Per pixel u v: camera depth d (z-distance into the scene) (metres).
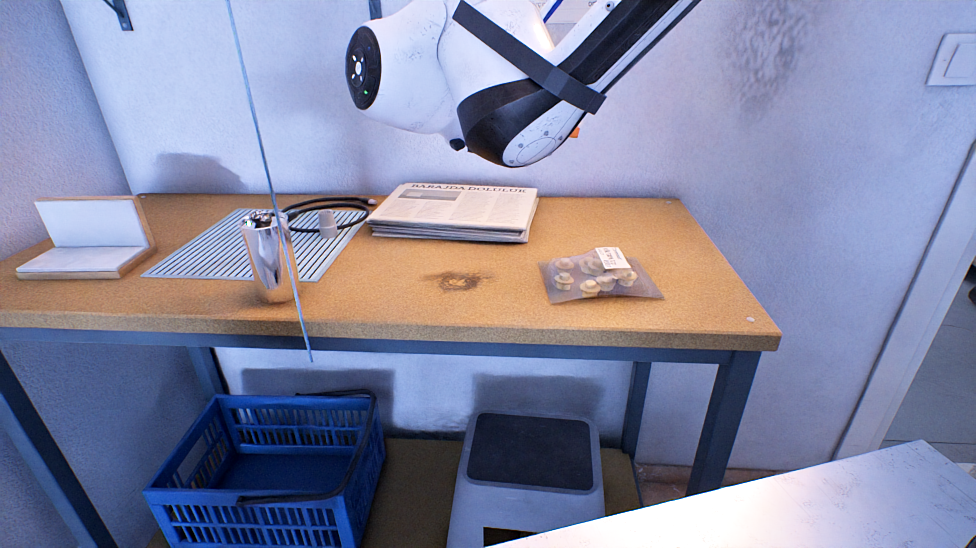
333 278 0.760
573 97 0.366
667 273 0.756
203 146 1.082
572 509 0.985
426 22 0.406
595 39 0.343
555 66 0.355
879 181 1.009
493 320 0.652
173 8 0.954
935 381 1.821
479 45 0.386
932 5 0.860
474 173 1.065
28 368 0.916
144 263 0.815
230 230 0.925
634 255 0.812
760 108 0.960
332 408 1.261
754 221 1.068
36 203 0.798
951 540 0.471
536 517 1.004
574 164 1.039
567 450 1.077
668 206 1.002
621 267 0.699
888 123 0.956
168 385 1.280
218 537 1.140
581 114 0.405
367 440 1.107
